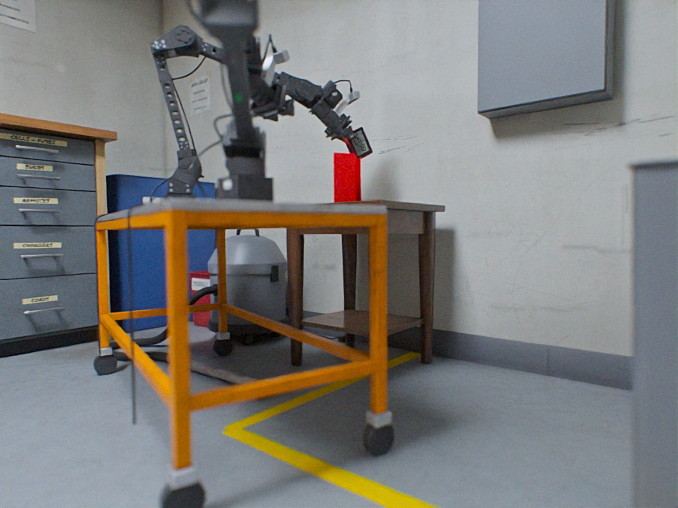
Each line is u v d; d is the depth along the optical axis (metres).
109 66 2.619
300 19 2.122
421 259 1.624
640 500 0.652
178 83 2.770
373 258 0.949
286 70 2.193
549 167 1.473
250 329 1.907
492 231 1.599
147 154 2.807
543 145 1.481
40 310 1.778
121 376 1.519
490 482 0.864
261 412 1.206
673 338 0.613
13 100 2.271
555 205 1.466
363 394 1.336
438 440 1.039
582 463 0.932
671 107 1.267
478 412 1.198
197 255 2.458
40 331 1.818
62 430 1.104
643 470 0.646
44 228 1.818
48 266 1.833
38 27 2.344
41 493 0.836
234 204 0.769
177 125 1.429
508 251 1.567
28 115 2.322
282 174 2.242
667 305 0.615
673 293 0.610
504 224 1.571
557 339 1.481
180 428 0.735
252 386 0.802
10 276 1.736
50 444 1.031
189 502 0.748
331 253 2.067
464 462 0.939
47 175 1.821
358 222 0.911
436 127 1.715
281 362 1.671
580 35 1.300
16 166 1.740
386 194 1.868
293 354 1.626
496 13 1.446
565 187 1.445
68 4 2.447
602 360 1.399
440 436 1.059
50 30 2.386
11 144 1.726
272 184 0.998
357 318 1.655
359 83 1.928
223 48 0.718
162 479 0.881
